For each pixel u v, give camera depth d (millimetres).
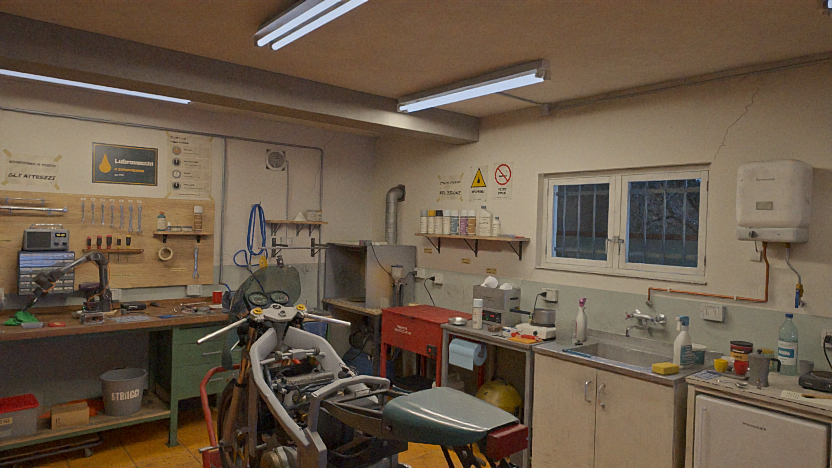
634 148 3350
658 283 3223
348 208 5342
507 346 3386
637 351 3166
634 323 3337
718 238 2966
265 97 3186
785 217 2498
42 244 3608
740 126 2888
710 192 3001
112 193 3993
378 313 4481
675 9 2153
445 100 3492
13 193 3589
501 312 3749
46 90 3713
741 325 2872
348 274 5313
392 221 5073
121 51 2688
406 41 2618
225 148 4529
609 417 2835
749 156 2853
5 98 3569
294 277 4980
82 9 2327
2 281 3565
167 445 3693
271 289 4836
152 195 4172
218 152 4492
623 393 2776
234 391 2405
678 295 3131
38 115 3688
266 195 4778
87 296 3777
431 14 2274
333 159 5213
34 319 3397
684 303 3104
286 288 4931
